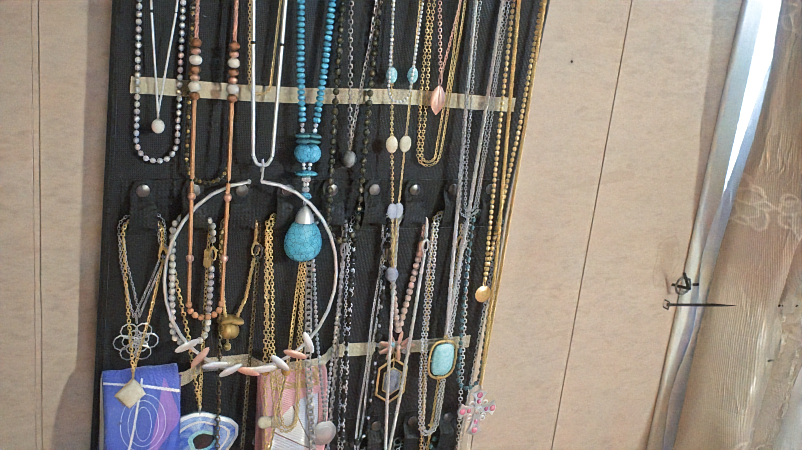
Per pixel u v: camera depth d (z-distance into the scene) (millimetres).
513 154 700
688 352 889
